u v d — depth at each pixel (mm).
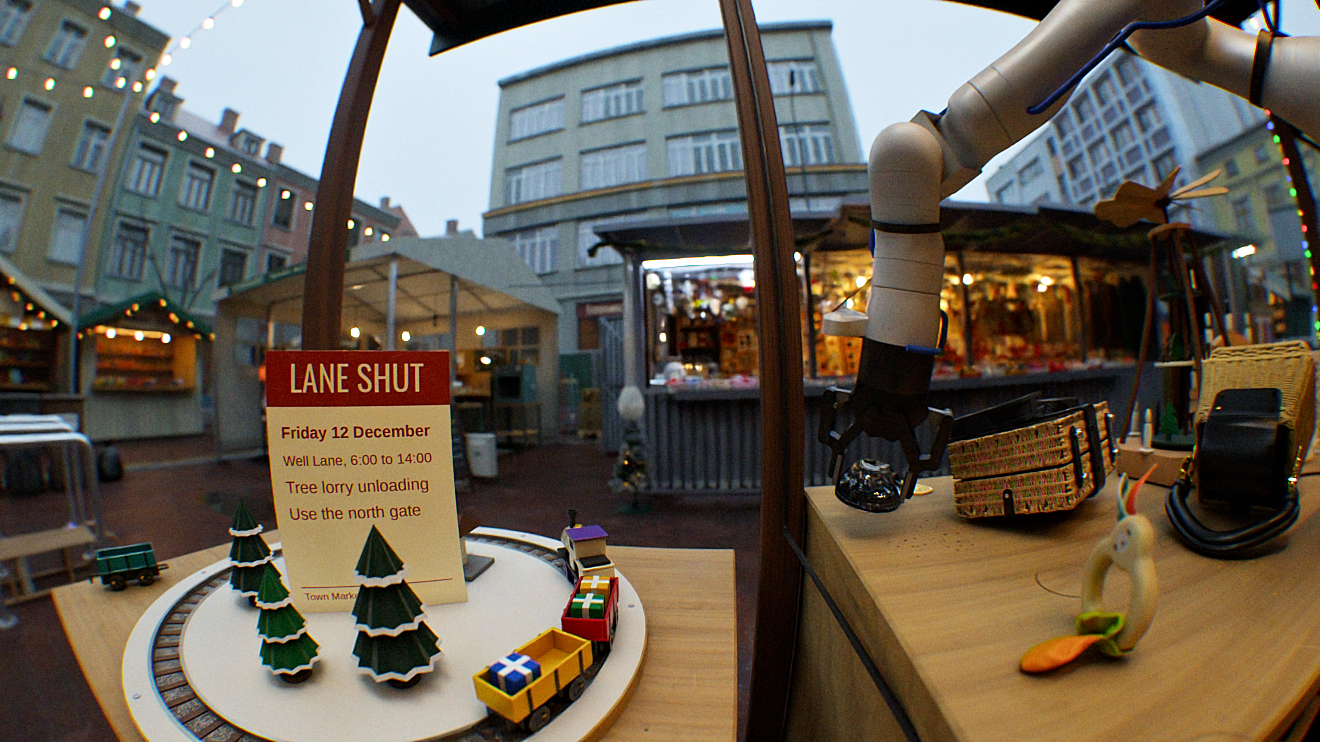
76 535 860
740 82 617
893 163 304
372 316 7309
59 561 804
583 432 7715
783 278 593
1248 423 128
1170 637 92
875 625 259
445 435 443
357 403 399
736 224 2719
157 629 210
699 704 286
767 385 592
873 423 388
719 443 3688
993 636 181
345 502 383
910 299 329
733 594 487
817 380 3452
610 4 1127
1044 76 195
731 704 282
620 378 5959
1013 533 318
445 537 432
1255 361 151
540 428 6780
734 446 3649
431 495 430
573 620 337
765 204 603
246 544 329
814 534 525
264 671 228
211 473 3367
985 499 353
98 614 186
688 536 2655
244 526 332
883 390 356
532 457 5759
